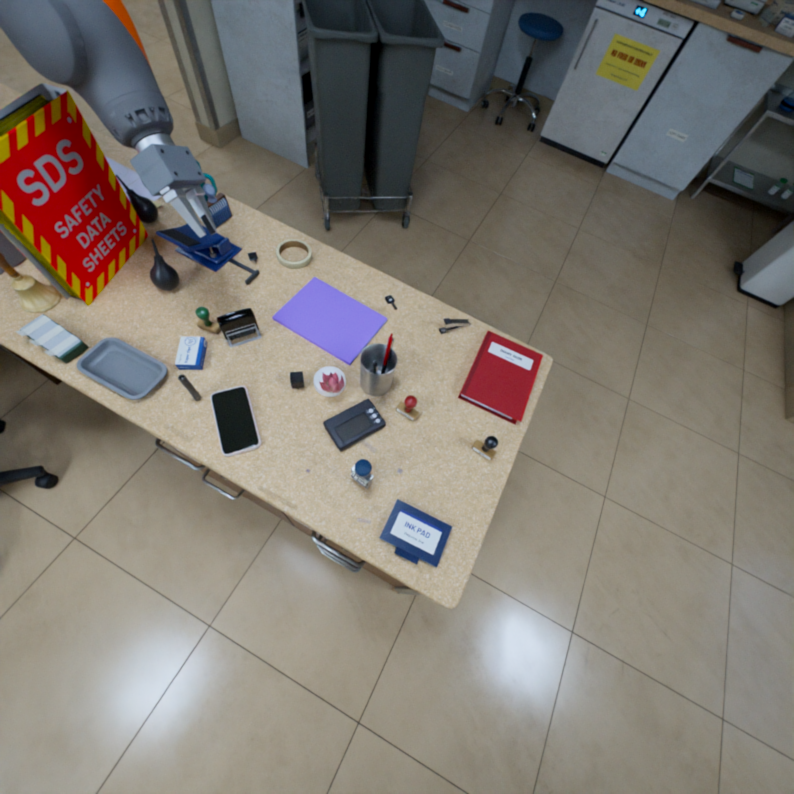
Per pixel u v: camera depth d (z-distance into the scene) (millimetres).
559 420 1791
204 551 1342
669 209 2738
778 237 2270
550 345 1996
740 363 2124
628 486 1682
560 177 2737
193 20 1879
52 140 669
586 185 2735
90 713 1110
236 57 2045
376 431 786
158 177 583
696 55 2166
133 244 909
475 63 2676
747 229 2756
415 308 958
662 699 1323
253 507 1431
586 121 2637
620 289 2272
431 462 776
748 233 2733
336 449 761
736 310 2327
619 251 2437
